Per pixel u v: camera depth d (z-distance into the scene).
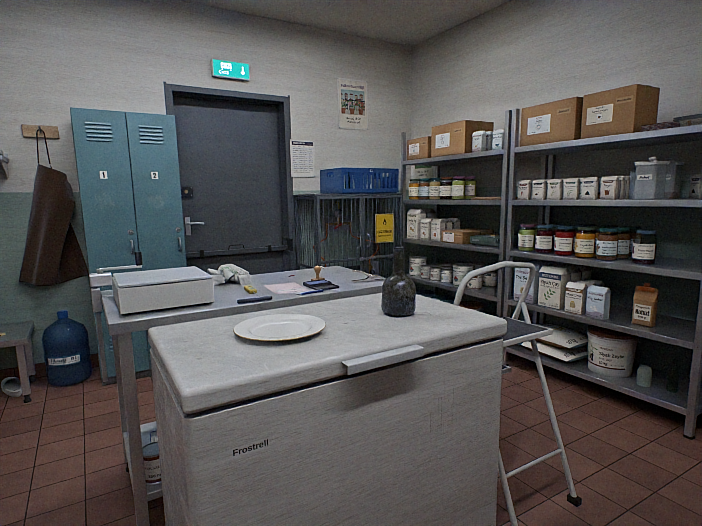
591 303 2.679
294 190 4.012
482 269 1.721
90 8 3.071
